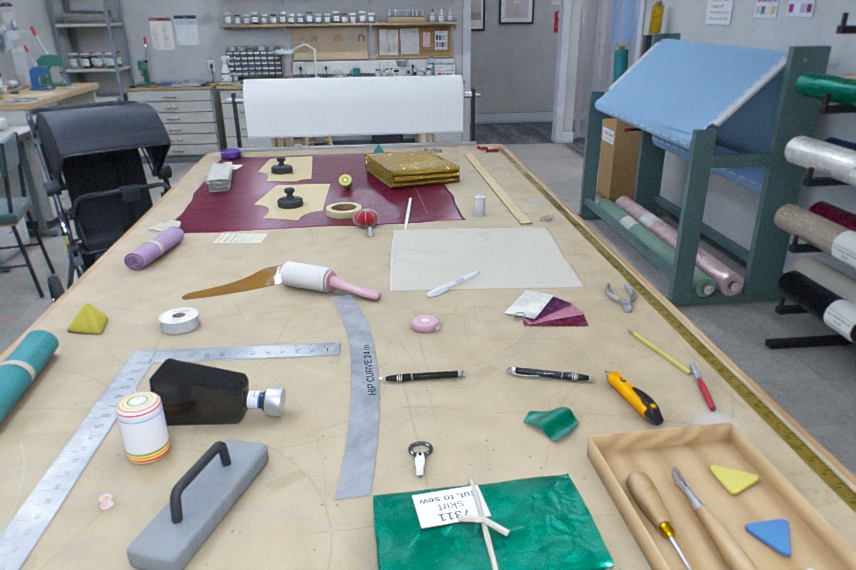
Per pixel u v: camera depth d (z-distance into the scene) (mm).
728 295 3396
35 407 971
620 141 4969
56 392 1008
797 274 2921
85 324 1185
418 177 2110
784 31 3414
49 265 3831
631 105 3923
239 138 2742
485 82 8461
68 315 1261
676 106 3489
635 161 5044
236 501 779
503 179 2211
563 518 691
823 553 695
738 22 3823
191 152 6575
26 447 882
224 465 797
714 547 704
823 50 2940
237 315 1254
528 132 8031
